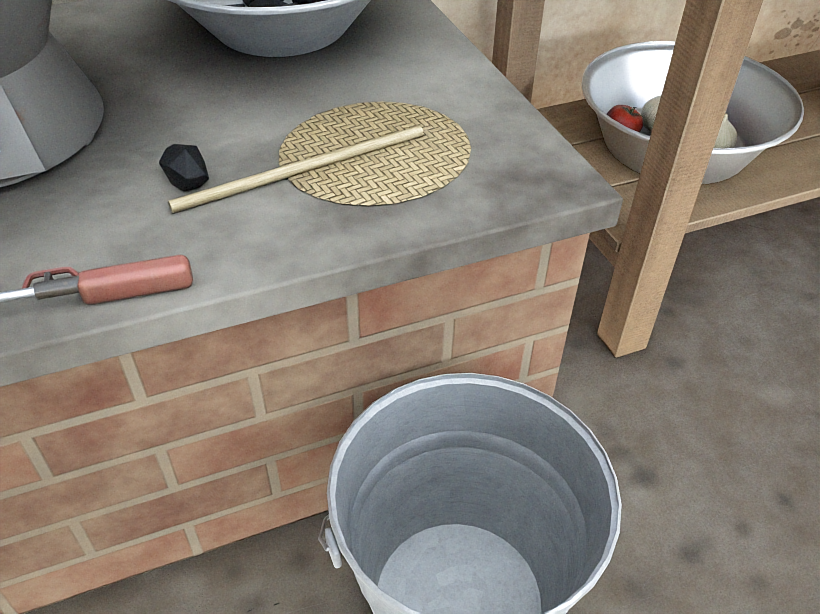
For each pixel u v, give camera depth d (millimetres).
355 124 925
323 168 860
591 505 845
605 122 1281
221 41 1057
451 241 781
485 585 994
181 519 958
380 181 844
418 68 1032
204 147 895
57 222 796
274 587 994
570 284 932
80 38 1086
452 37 1097
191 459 888
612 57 1397
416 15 1146
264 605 977
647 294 1187
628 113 1338
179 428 845
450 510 1038
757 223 1532
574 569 871
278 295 740
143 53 1056
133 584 995
